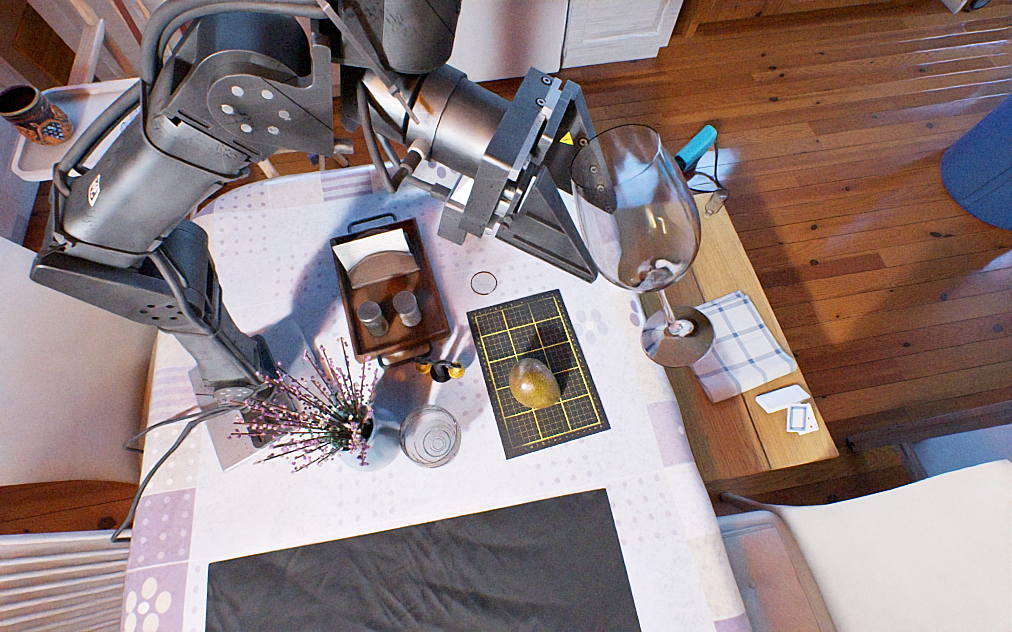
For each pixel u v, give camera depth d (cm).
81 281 34.2
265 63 23.6
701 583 64.7
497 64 198.2
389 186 26.3
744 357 110.1
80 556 79.0
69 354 90.8
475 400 75.8
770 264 173.4
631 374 77.4
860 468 143.4
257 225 89.3
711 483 141.4
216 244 86.8
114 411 96.6
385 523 68.2
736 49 222.5
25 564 71.5
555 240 31.0
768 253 175.4
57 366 88.3
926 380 155.2
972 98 209.8
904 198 186.4
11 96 92.0
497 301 83.3
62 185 32.6
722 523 94.1
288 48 24.8
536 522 68.3
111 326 99.3
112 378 98.0
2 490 139.6
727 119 203.6
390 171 94.1
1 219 162.1
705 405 106.0
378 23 23.1
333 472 71.1
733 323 113.8
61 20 155.5
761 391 107.4
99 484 140.4
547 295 83.5
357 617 63.3
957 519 66.9
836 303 166.8
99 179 30.4
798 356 158.4
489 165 26.0
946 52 222.4
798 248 176.3
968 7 236.5
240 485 70.3
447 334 78.7
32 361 84.8
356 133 199.2
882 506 75.1
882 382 154.8
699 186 188.3
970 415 107.3
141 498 68.7
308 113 25.8
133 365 103.2
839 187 188.5
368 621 63.1
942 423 115.2
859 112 205.8
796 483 141.5
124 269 36.0
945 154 191.5
